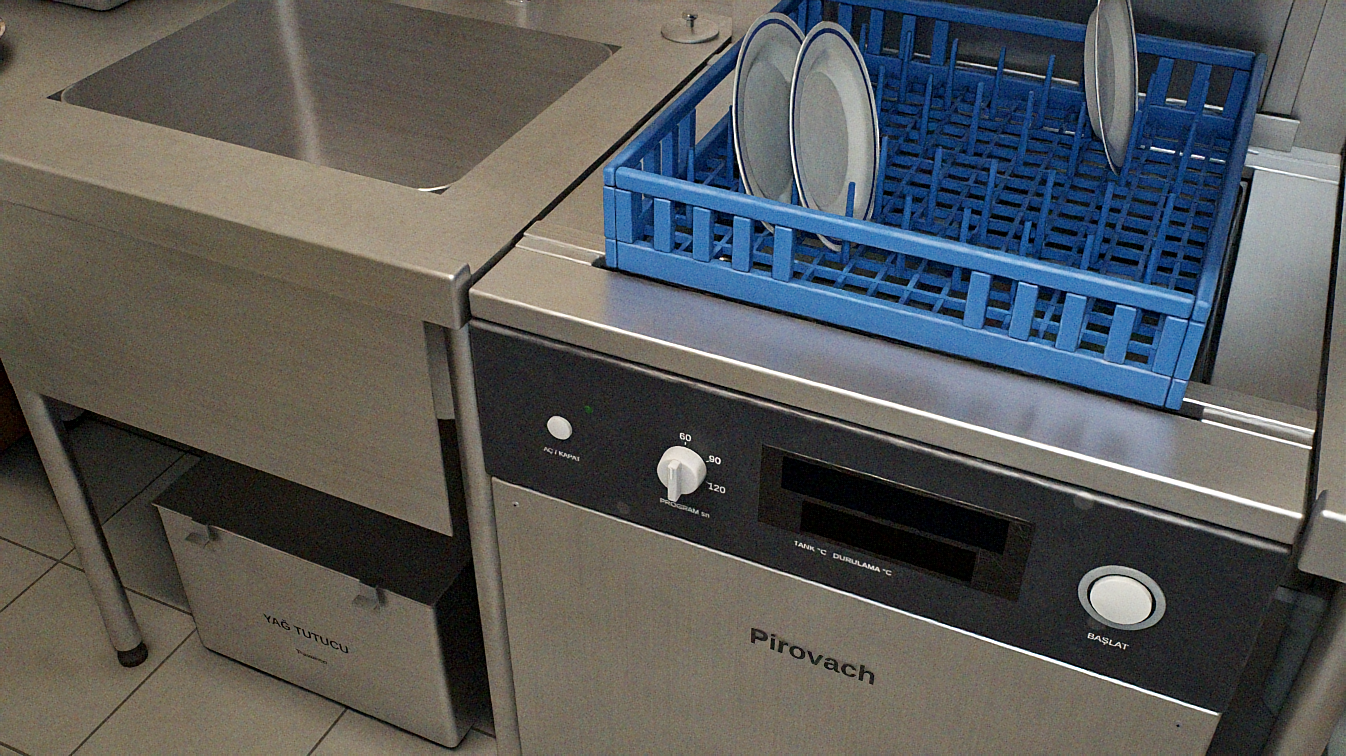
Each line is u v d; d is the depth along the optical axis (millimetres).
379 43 1706
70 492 1703
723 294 1118
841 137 1173
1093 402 1009
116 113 1532
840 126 1171
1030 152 1446
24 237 1378
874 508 1065
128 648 1890
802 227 1045
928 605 1102
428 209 1239
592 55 1575
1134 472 946
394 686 1750
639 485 1173
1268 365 1048
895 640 1153
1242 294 1131
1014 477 988
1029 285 987
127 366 1432
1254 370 1043
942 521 1041
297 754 1790
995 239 1172
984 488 1006
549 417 1174
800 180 1063
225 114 1698
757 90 1130
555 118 1396
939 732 1196
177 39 1591
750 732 1320
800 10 1463
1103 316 1072
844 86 1167
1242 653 988
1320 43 1291
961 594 1079
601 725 1429
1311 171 1303
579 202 1259
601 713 1416
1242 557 940
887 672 1181
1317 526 893
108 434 2341
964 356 1048
